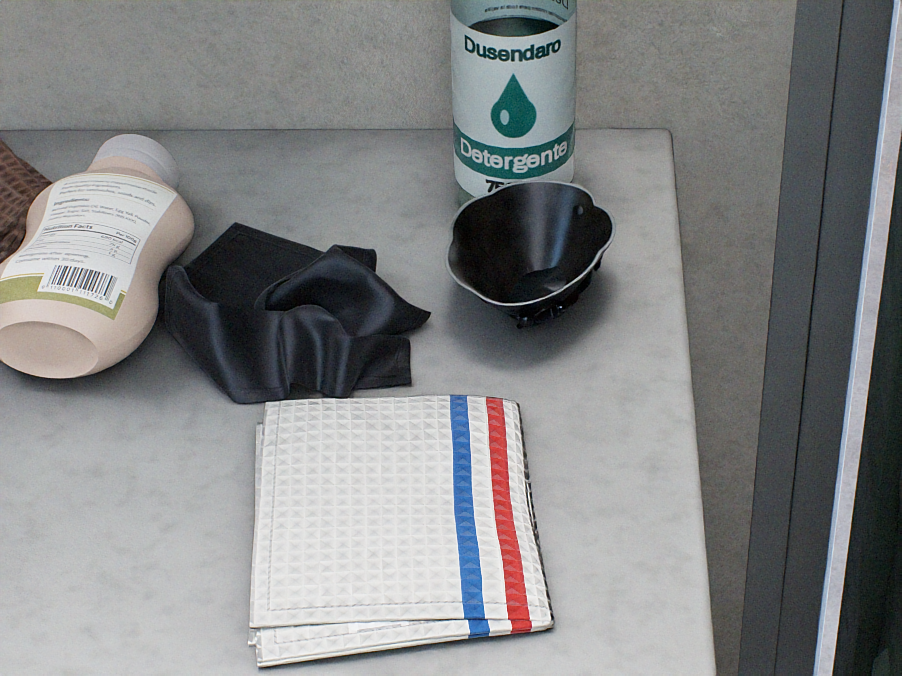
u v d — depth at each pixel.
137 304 1.233
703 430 1.605
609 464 1.193
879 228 2.759
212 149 1.425
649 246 1.337
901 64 3.037
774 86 1.417
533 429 1.216
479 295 1.227
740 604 1.719
